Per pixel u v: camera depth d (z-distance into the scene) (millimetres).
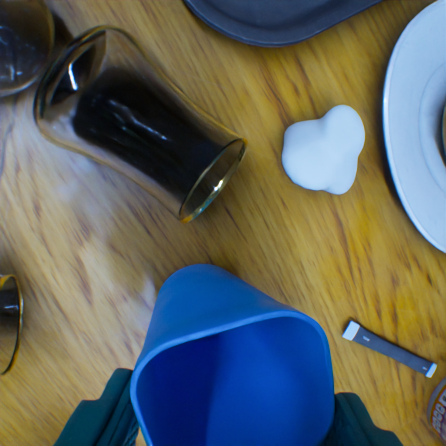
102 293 183
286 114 191
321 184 169
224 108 184
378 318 224
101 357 187
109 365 189
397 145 191
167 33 172
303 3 181
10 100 159
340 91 197
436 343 242
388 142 185
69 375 184
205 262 193
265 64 185
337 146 164
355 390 229
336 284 213
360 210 210
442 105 208
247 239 196
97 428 80
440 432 234
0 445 180
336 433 102
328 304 213
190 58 176
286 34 163
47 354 180
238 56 181
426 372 238
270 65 186
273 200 196
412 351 237
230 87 183
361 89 199
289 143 173
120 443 79
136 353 191
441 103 208
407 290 227
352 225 210
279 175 195
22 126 162
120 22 166
